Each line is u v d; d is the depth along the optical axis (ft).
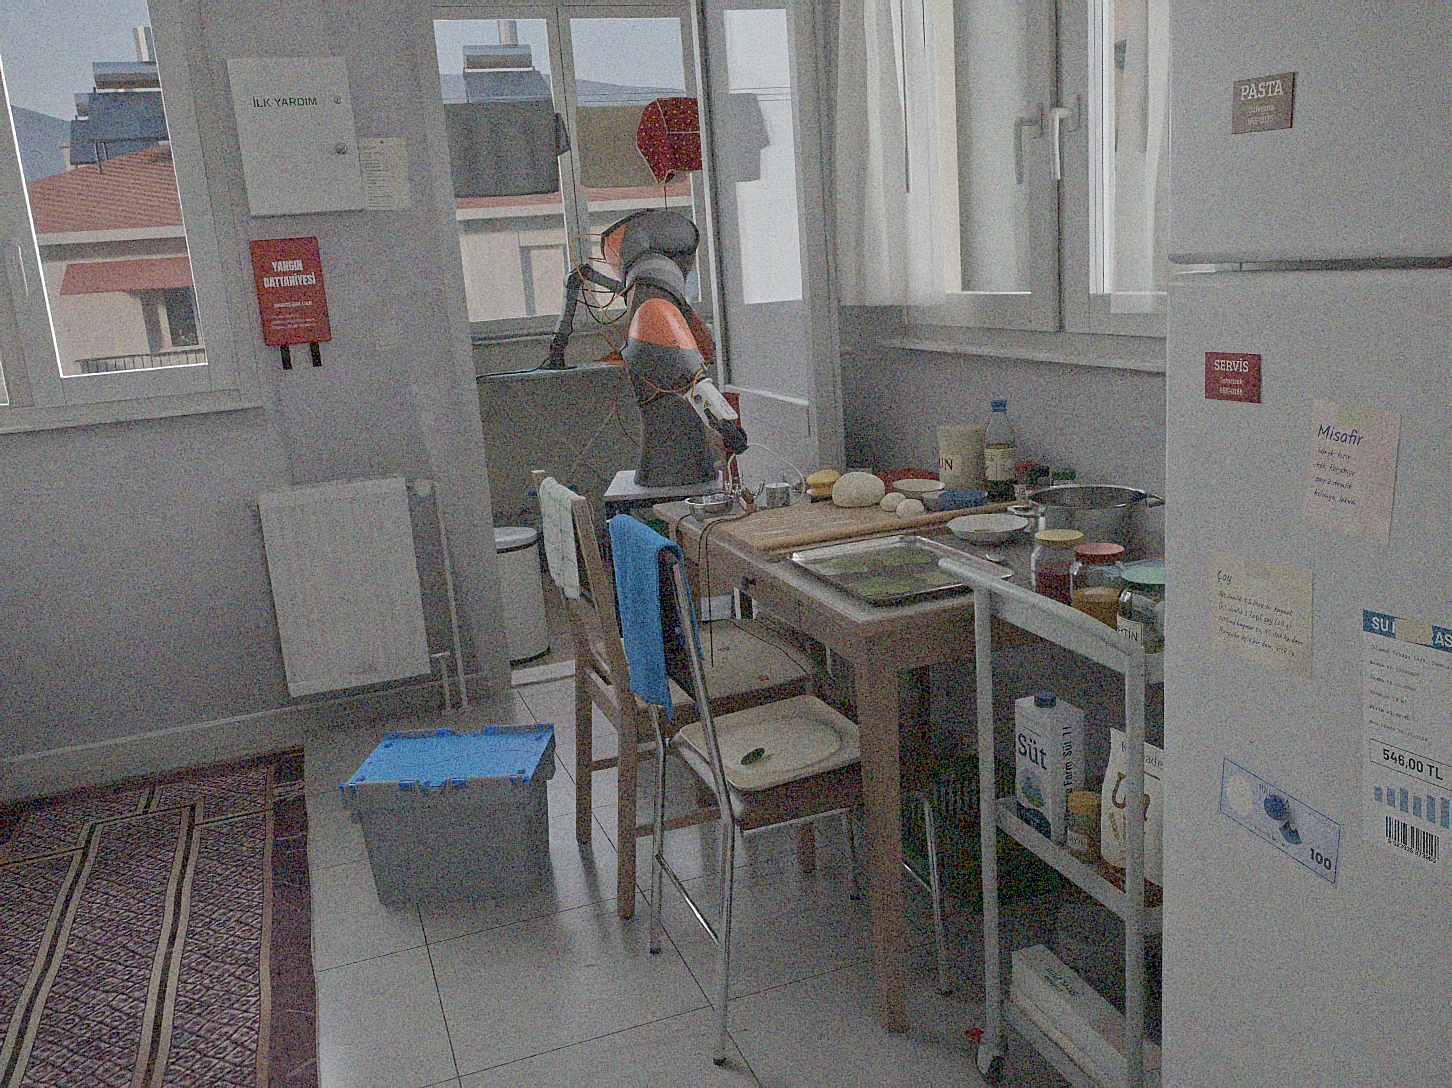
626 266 9.328
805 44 9.794
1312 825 3.732
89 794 10.930
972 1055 6.589
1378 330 3.251
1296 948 3.875
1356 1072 3.711
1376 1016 3.604
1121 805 5.193
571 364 17.931
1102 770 8.404
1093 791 6.199
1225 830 4.109
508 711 12.257
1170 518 4.142
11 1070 7.056
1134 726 4.738
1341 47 3.231
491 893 8.579
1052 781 5.674
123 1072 6.961
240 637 11.791
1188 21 3.733
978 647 5.761
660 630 6.277
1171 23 3.802
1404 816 3.400
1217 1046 4.314
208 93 10.923
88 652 11.350
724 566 8.369
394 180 11.499
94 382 10.979
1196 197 3.809
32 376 10.801
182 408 11.257
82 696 11.403
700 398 8.742
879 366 10.661
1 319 10.700
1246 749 3.957
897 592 6.505
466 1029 7.149
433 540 12.255
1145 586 4.846
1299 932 3.852
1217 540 3.943
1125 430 7.642
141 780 11.159
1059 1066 5.763
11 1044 7.305
